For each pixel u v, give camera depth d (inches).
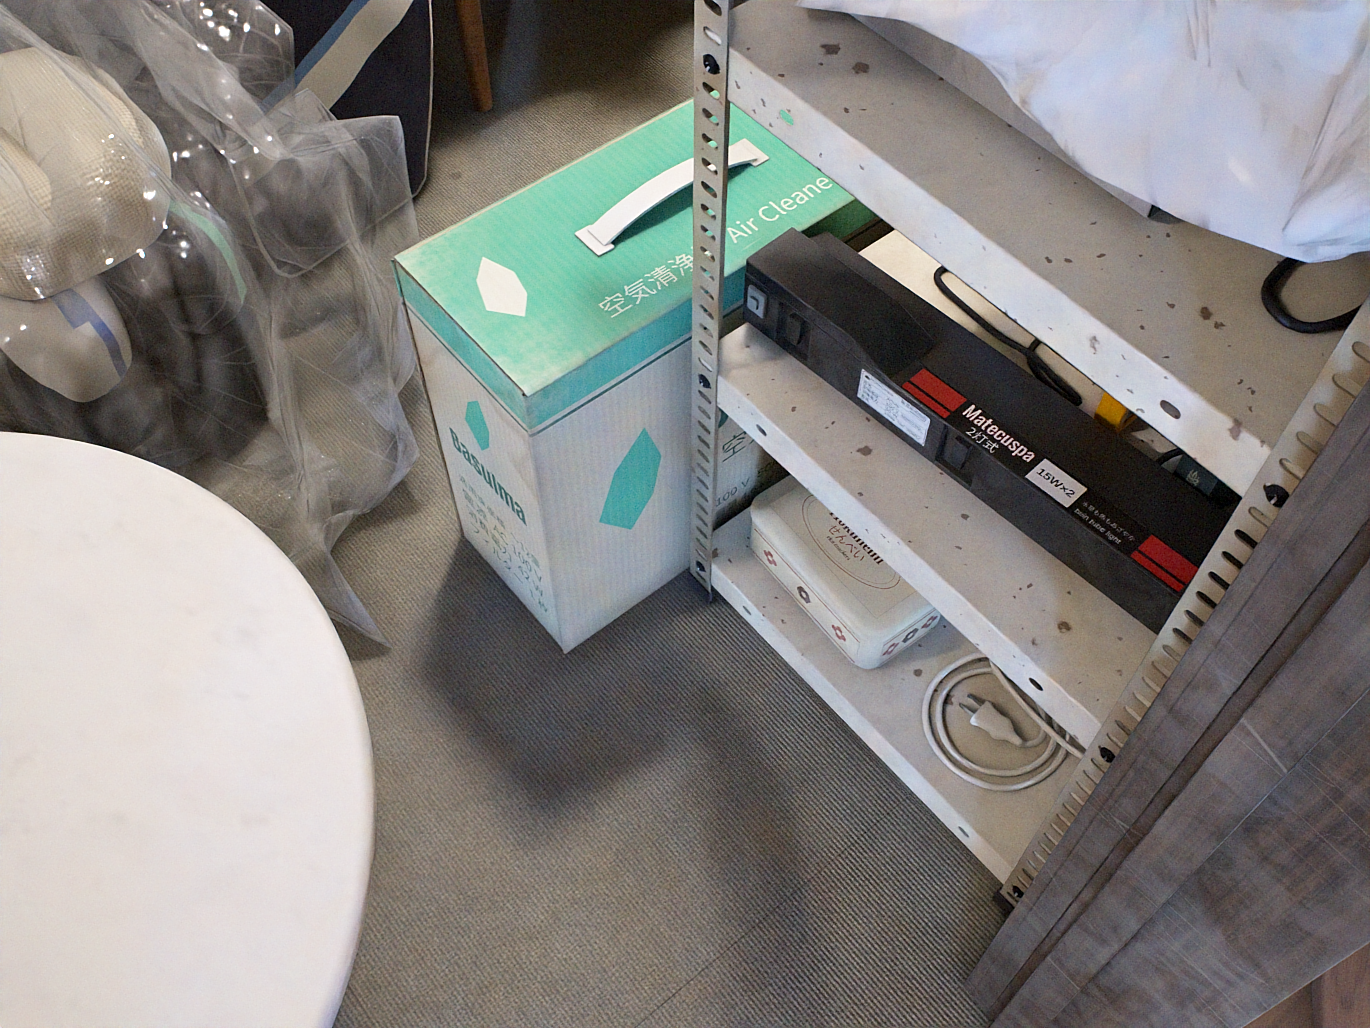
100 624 36.62
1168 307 26.78
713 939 45.70
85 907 32.16
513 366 39.20
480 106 70.04
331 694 35.43
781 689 51.14
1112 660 35.85
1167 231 28.02
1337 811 23.91
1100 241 27.85
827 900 46.48
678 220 42.76
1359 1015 43.42
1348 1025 43.28
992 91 29.30
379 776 49.06
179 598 37.10
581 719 50.40
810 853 47.44
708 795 48.68
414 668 51.61
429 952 45.42
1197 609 28.85
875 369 38.91
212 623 36.65
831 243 42.77
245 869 32.71
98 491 39.17
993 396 38.63
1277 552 21.54
